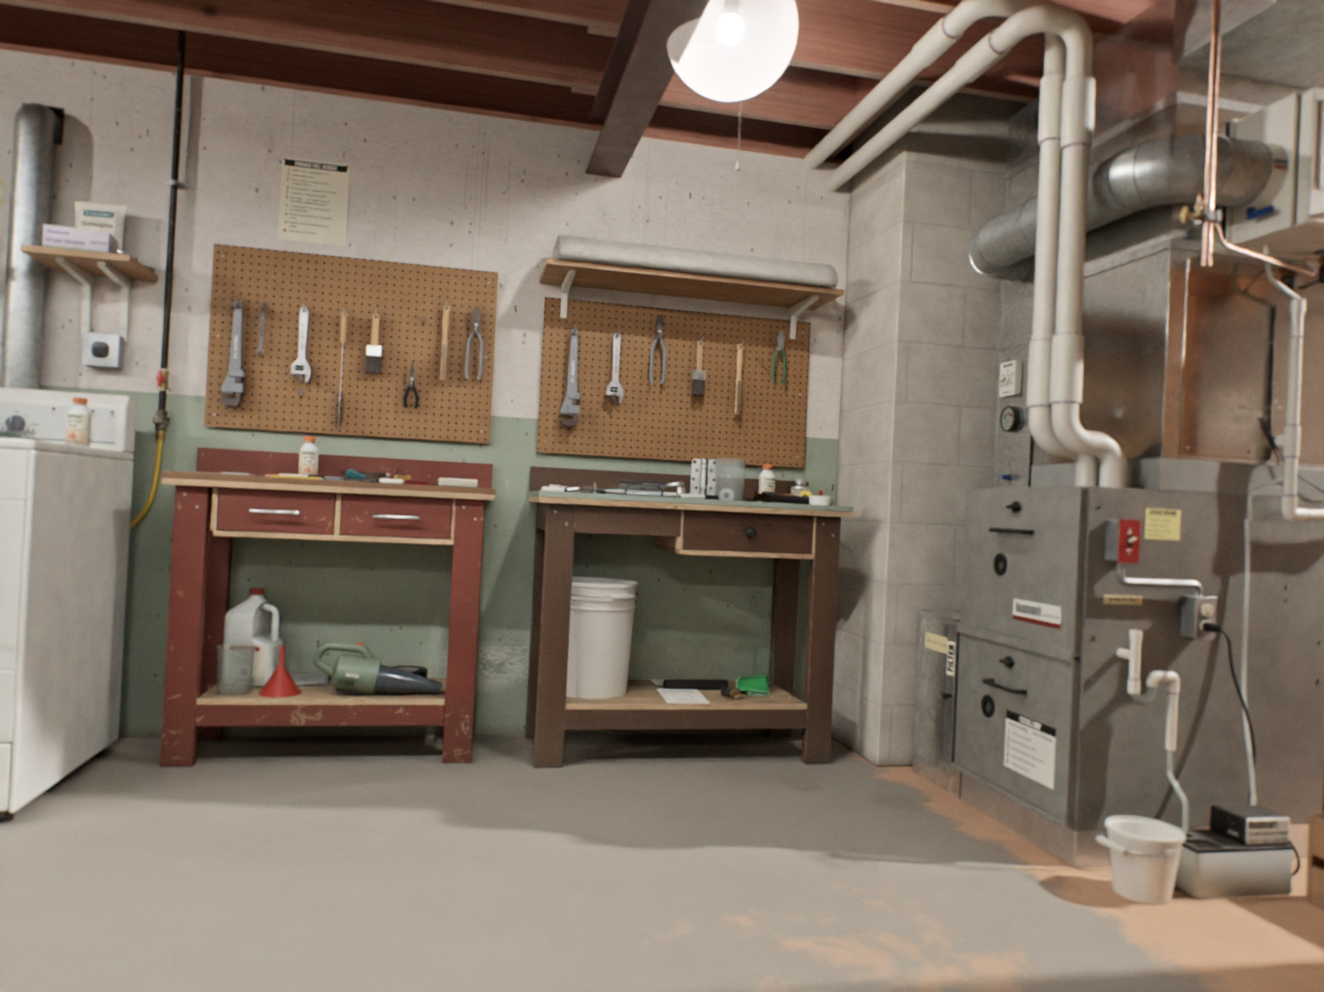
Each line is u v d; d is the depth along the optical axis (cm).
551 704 286.8
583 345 328.2
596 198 331.5
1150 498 228.3
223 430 304.4
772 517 302.7
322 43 286.1
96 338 291.5
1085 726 224.2
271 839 217.2
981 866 221.9
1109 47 255.8
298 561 309.3
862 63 285.7
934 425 310.9
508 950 169.2
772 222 345.9
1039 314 237.8
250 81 310.6
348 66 327.4
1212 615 226.0
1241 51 221.5
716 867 213.3
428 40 293.0
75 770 261.5
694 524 297.0
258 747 293.6
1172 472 229.7
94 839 212.0
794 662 342.0
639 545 334.7
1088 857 224.7
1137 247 241.1
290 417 306.8
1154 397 232.5
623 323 331.3
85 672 254.5
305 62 324.3
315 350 308.6
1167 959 178.3
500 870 205.5
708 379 338.1
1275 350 235.9
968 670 269.1
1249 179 215.7
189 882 191.5
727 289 322.7
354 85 327.8
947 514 311.9
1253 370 234.5
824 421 350.3
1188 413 230.2
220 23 279.7
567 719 287.8
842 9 284.3
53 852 203.5
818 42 282.6
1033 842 239.7
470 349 319.6
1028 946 180.9
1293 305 231.8
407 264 315.1
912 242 309.3
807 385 346.5
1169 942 185.7
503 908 186.5
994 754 254.3
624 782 275.3
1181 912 200.7
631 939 175.8
